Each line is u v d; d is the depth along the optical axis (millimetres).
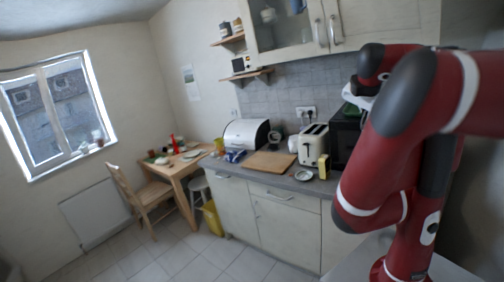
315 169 1076
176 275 1548
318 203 967
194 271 1566
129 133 2325
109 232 2150
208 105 2185
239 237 1809
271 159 1271
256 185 1241
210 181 1612
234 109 1927
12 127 1415
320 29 872
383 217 412
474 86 136
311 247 1120
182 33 2018
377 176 272
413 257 387
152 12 2122
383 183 276
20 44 1355
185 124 2665
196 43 1938
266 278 1381
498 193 523
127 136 2309
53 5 1107
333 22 818
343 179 374
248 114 1832
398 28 647
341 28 807
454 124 159
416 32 597
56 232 1680
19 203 1421
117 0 1515
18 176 1422
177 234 2057
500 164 523
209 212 1821
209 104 2167
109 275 1585
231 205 1540
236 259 1617
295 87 1422
